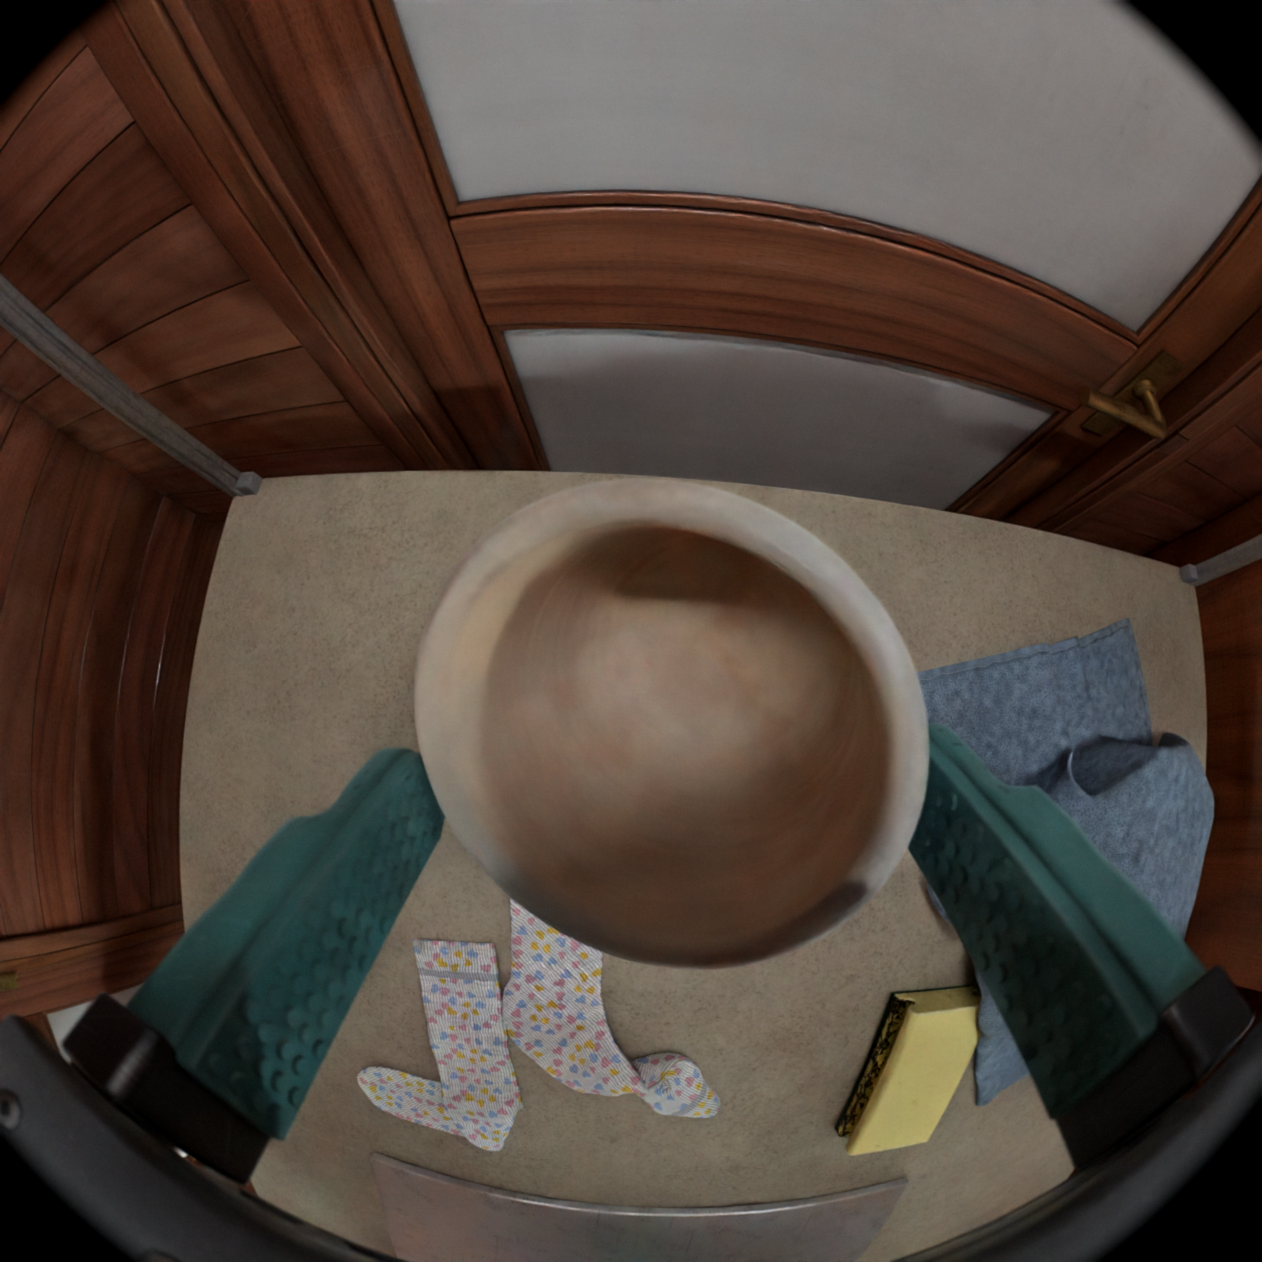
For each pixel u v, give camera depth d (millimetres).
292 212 202
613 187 242
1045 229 179
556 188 244
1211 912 231
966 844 58
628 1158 255
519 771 105
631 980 299
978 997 247
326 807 337
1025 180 153
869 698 77
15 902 261
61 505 418
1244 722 264
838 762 102
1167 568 337
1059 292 219
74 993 306
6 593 329
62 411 347
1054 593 342
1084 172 121
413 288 320
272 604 378
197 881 324
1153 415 241
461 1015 293
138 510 584
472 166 224
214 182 156
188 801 341
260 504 403
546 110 185
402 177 218
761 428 496
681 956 76
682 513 61
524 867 89
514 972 301
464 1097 267
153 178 135
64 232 128
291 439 495
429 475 394
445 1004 295
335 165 197
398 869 73
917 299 277
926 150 166
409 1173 239
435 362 413
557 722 126
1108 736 304
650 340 388
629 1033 289
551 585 106
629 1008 294
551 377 448
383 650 363
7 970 185
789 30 117
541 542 71
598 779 126
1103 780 245
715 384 437
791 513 370
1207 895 250
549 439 560
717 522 60
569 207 254
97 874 454
